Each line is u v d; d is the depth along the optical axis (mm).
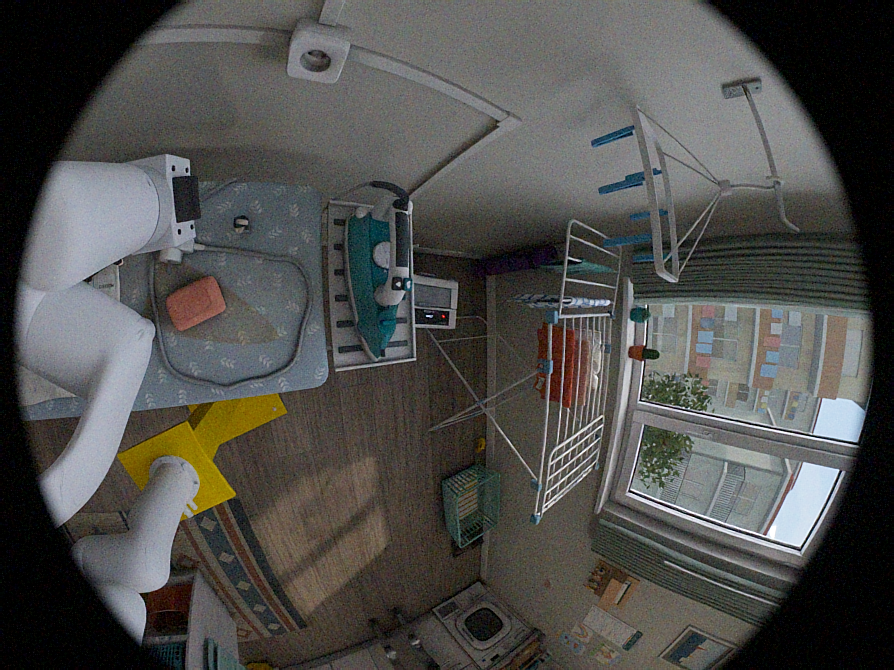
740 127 226
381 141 463
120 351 92
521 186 691
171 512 274
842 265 257
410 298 554
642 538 933
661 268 295
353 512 1423
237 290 356
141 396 267
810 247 357
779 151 216
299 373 427
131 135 203
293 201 388
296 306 415
